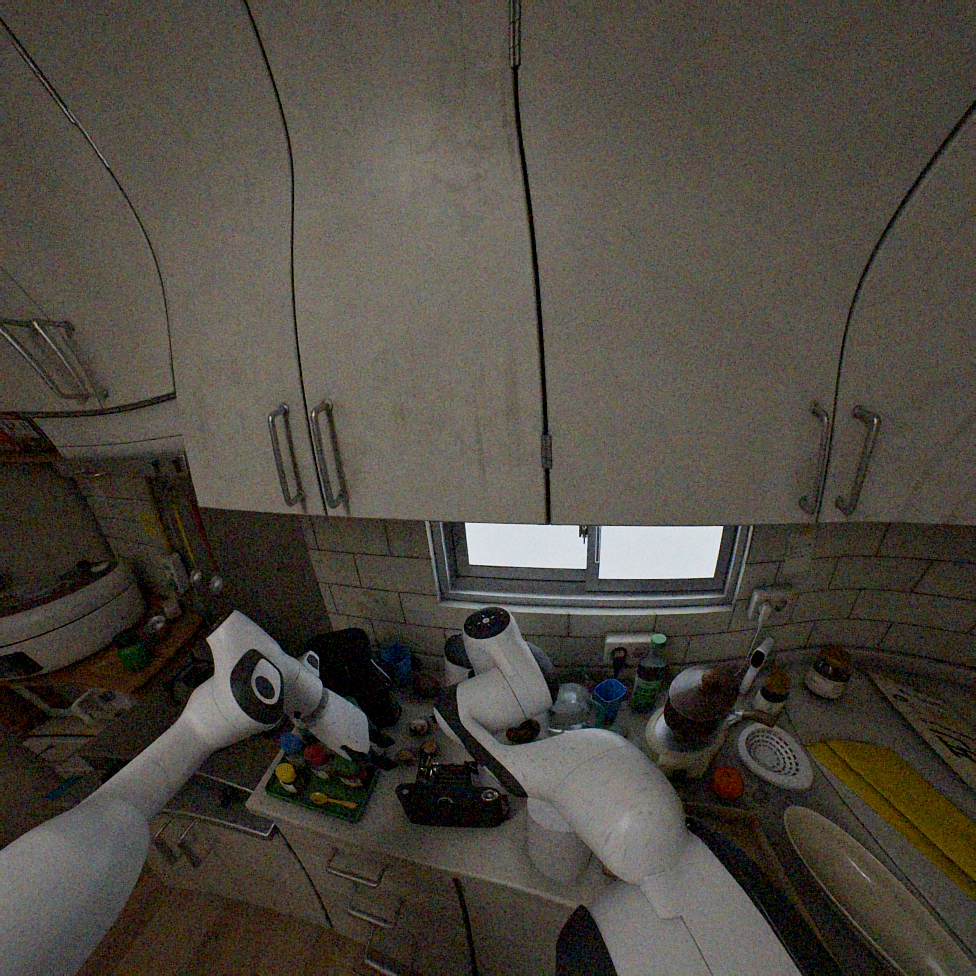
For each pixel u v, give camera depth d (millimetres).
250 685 430
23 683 1070
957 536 715
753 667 852
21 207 544
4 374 705
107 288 569
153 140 460
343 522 1028
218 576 1153
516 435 528
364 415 559
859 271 355
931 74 315
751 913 259
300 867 854
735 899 262
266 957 1054
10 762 1291
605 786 315
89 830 249
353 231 466
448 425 541
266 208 465
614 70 335
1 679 1061
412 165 417
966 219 336
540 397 505
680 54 325
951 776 691
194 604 1374
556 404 504
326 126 407
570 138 369
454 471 563
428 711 1007
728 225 370
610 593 1012
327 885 860
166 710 943
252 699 421
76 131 481
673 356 453
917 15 309
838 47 314
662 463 502
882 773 665
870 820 623
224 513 1121
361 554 1053
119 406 675
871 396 396
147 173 478
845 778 660
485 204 427
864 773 661
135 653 1030
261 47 397
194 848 967
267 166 440
